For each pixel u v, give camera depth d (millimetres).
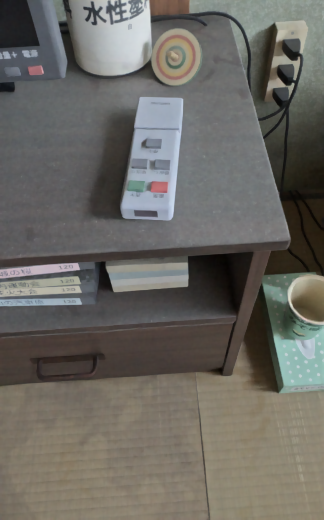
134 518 681
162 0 657
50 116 534
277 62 740
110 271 571
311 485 701
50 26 422
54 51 443
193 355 703
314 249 965
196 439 745
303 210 1029
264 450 732
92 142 505
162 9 668
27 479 716
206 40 624
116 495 700
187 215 439
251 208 443
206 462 724
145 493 700
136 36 545
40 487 709
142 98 514
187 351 686
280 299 844
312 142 934
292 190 1062
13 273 537
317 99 841
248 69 695
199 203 448
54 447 743
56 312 600
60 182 470
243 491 699
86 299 591
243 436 746
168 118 491
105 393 794
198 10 685
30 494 703
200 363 738
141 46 561
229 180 466
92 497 699
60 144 505
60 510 690
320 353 780
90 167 482
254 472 714
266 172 471
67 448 742
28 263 425
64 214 444
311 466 717
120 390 796
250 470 716
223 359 728
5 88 552
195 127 516
